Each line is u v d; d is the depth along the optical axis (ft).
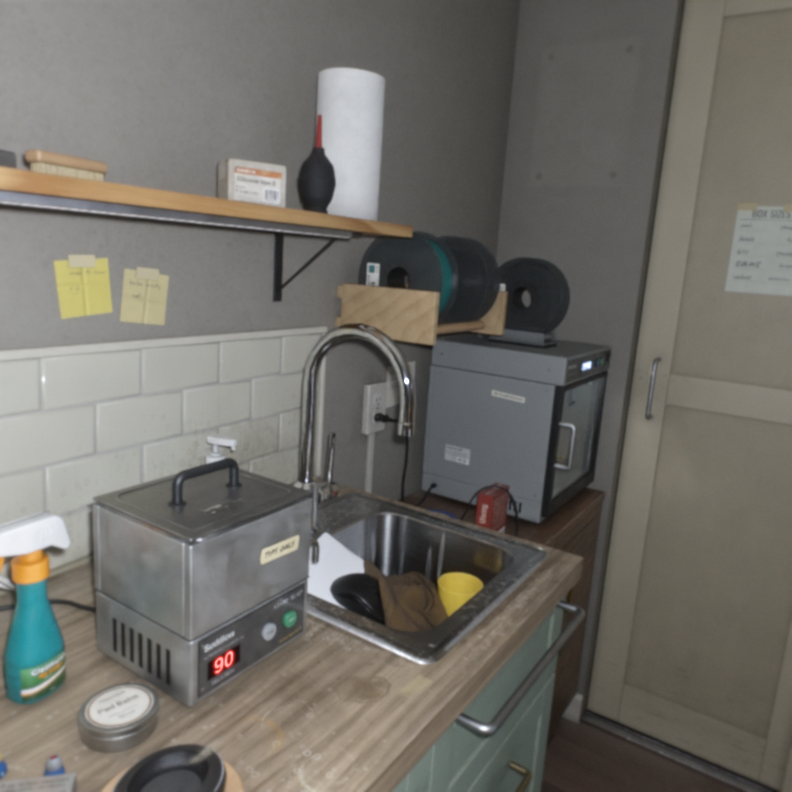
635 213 5.634
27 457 2.840
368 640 2.647
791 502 5.443
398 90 4.648
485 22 5.495
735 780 5.897
